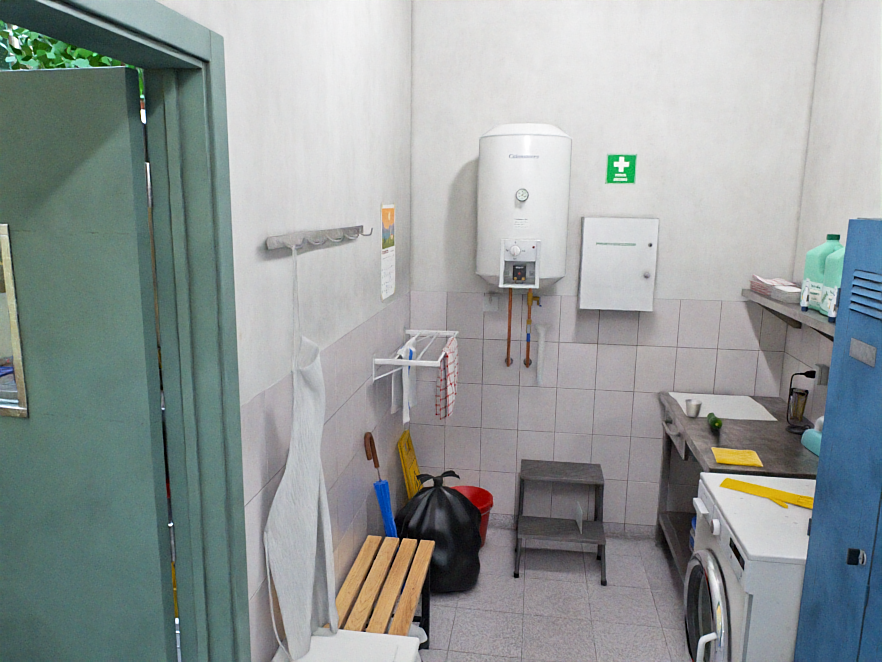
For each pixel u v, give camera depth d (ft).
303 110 6.249
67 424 4.857
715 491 7.612
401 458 11.364
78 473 4.913
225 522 4.940
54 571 5.135
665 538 12.130
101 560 5.010
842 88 9.447
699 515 7.752
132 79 4.326
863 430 5.138
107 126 4.353
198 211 4.527
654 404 11.715
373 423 9.565
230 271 4.768
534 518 11.363
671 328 11.436
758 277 10.576
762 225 10.928
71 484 4.946
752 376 11.390
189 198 4.519
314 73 6.510
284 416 6.079
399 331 11.161
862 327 5.218
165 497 4.913
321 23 6.655
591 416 11.914
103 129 4.364
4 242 4.683
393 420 10.962
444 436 12.379
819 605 5.777
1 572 5.262
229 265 4.749
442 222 11.661
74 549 5.051
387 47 9.498
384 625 7.285
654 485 11.981
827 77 9.960
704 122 10.769
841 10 9.579
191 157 4.465
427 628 9.039
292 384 6.250
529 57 10.966
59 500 4.999
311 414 5.780
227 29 4.690
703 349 11.424
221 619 5.096
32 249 4.656
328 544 6.132
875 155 8.443
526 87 11.058
